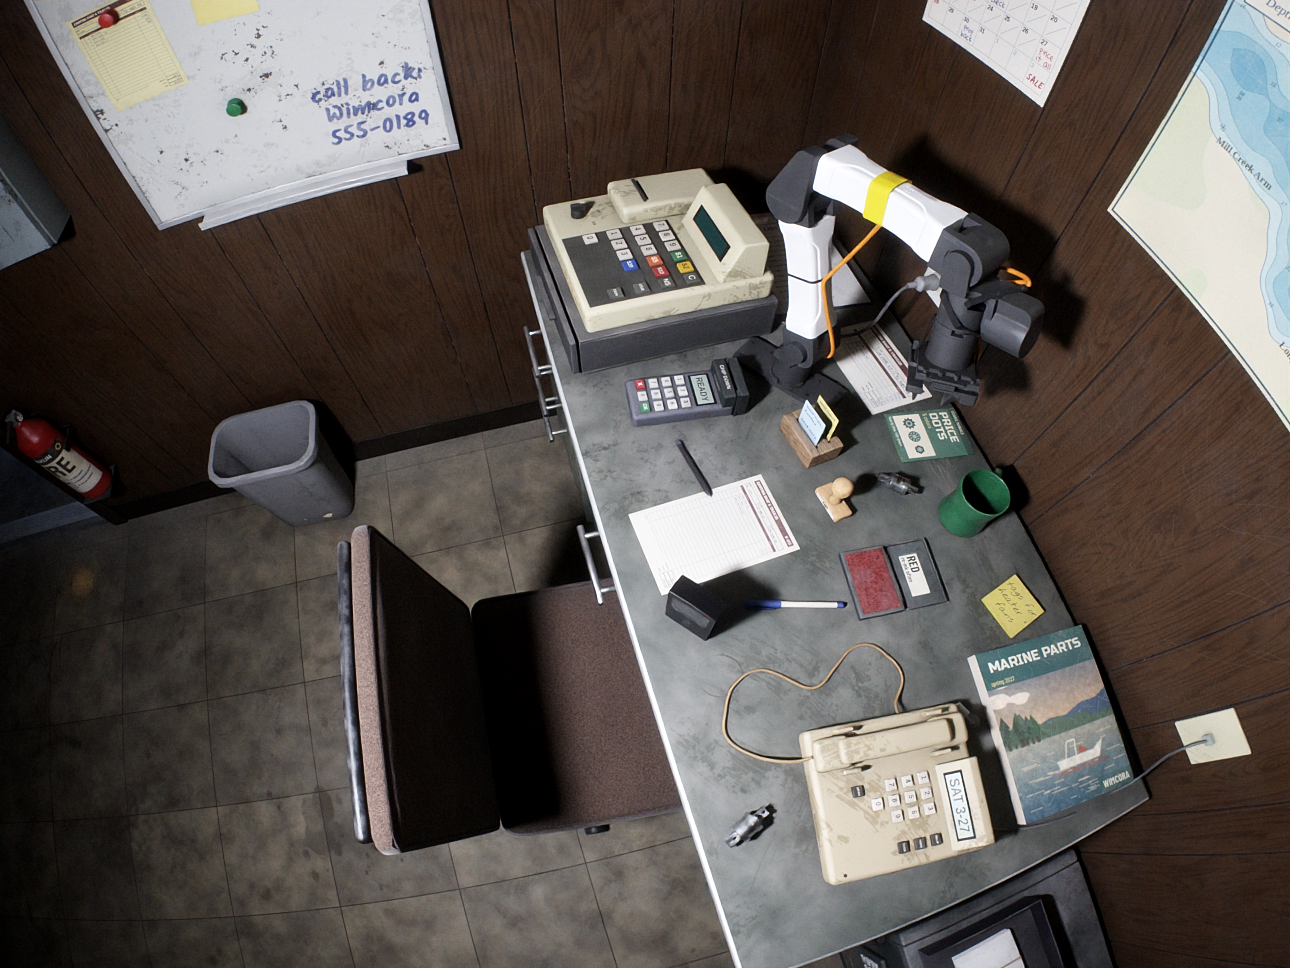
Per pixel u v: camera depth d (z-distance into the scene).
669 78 1.049
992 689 0.796
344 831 1.345
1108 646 0.811
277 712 1.485
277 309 1.274
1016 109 0.716
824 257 0.841
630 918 1.265
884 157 1.051
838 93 1.111
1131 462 0.715
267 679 1.528
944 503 0.939
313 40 0.798
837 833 0.695
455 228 1.238
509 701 1.081
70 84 0.681
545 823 0.988
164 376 1.320
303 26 0.772
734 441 1.022
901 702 0.814
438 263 1.308
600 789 1.012
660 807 1.008
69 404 1.273
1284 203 0.410
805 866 0.710
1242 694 0.573
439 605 0.960
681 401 1.014
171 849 1.281
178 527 1.746
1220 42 0.398
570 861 1.331
